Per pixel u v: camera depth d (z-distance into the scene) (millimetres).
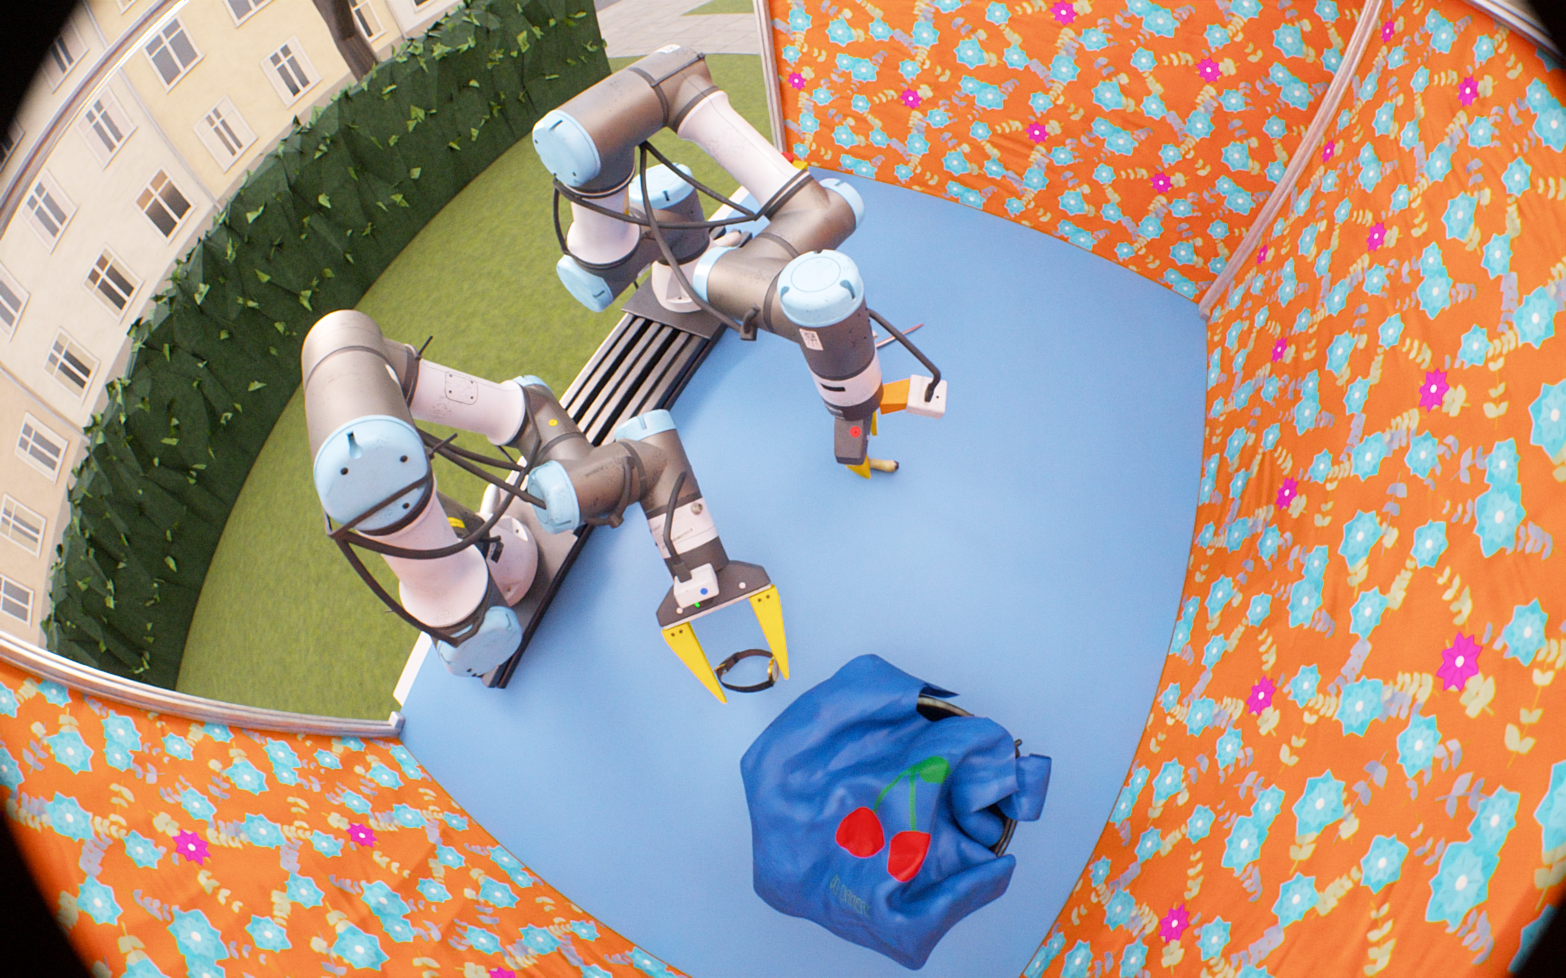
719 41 3105
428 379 324
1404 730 131
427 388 324
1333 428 320
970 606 577
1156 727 465
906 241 827
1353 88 226
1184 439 637
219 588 1506
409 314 2042
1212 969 163
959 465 651
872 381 442
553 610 613
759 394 718
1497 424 101
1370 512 242
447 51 1799
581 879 466
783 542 629
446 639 333
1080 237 785
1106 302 748
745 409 710
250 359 1619
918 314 756
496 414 396
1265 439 455
